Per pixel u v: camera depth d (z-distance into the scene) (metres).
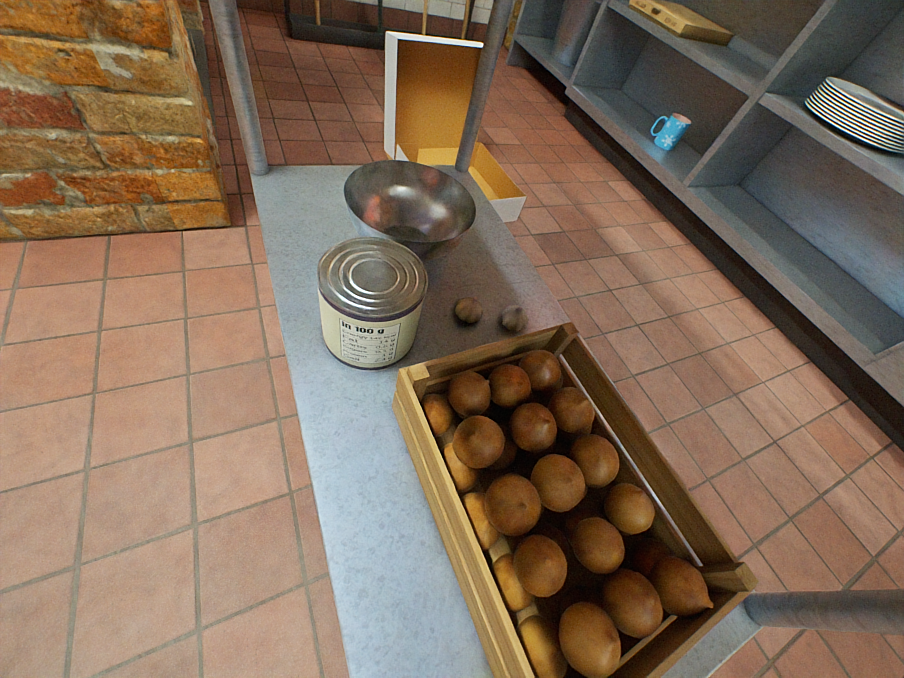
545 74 2.470
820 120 1.181
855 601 0.411
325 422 0.539
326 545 0.453
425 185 0.821
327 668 0.570
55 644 0.521
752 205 1.563
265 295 0.941
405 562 0.461
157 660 0.535
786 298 1.333
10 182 0.774
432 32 2.381
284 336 0.606
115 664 0.523
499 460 0.504
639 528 0.446
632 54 1.929
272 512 0.673
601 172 1.800
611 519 0.464
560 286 1.230
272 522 0.664
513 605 0.415
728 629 0.502
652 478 0.515
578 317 1.162
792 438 1.073
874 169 1.049
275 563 0.631
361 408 0.564
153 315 0.840
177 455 0.690
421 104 1.374
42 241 0.884
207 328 0.852
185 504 0.650
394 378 0.607
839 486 1.010
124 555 0.592
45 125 0.726
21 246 0.864
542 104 2.145
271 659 0.562
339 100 1.618
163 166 0.864
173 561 0.601
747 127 1.351
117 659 0.526
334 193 0.848
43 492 0.614
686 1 1.701
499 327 0.725
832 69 1.274
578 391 0.528
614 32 1.795
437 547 0.479
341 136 1.453
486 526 0.444
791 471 1.001
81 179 0.818
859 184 1.322
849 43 1.203
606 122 1.792
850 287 1.336
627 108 1.924
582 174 1.741
